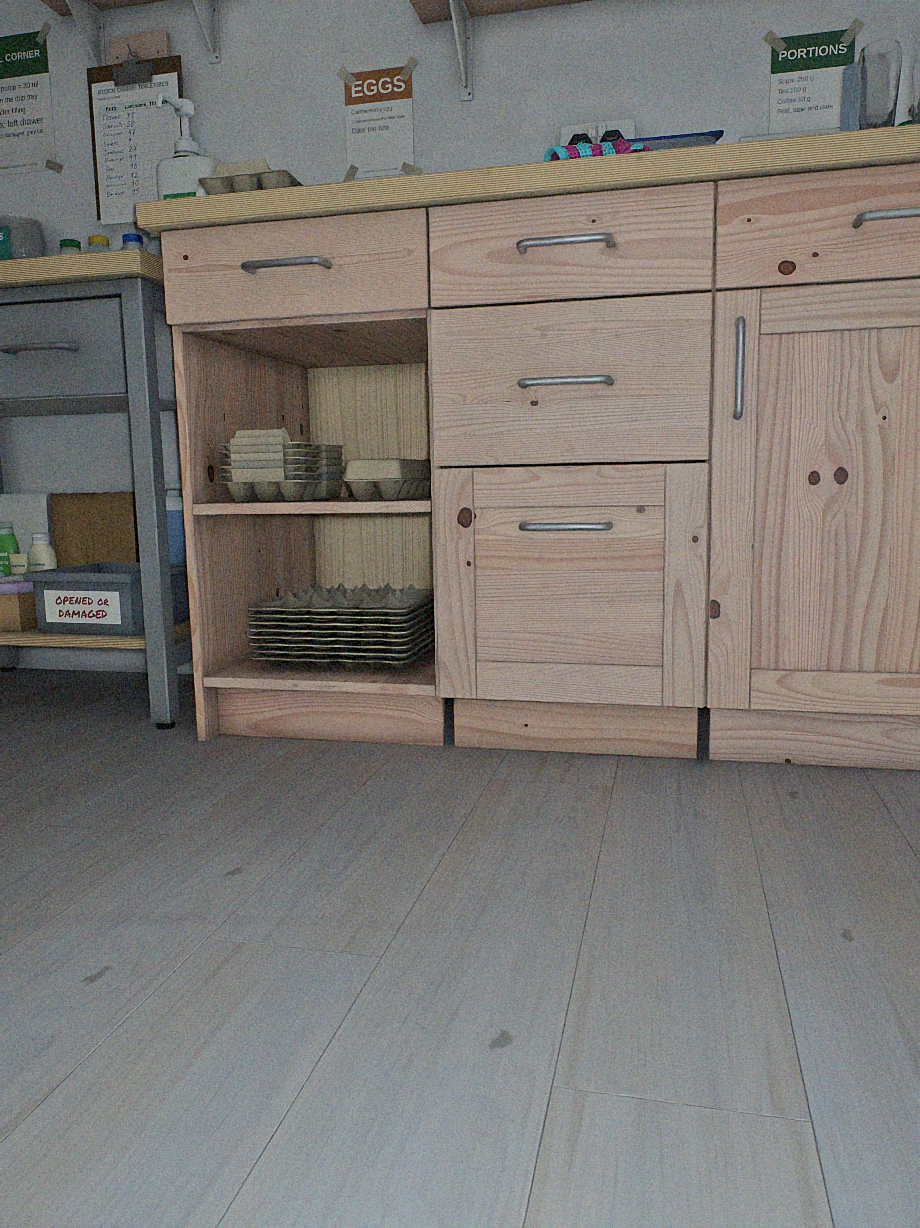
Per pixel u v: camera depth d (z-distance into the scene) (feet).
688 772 4.539
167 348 5.697
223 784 4.490
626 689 4.561
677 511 4.379
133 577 5.519
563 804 4.127
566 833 3.789
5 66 6.804
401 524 6.580
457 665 4.749
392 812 4.067
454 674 4.759
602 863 3.488
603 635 4.563
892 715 4.485
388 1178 1.931
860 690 4.303
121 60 6.523
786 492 4.266
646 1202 1.855
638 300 4.282
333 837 3.793
